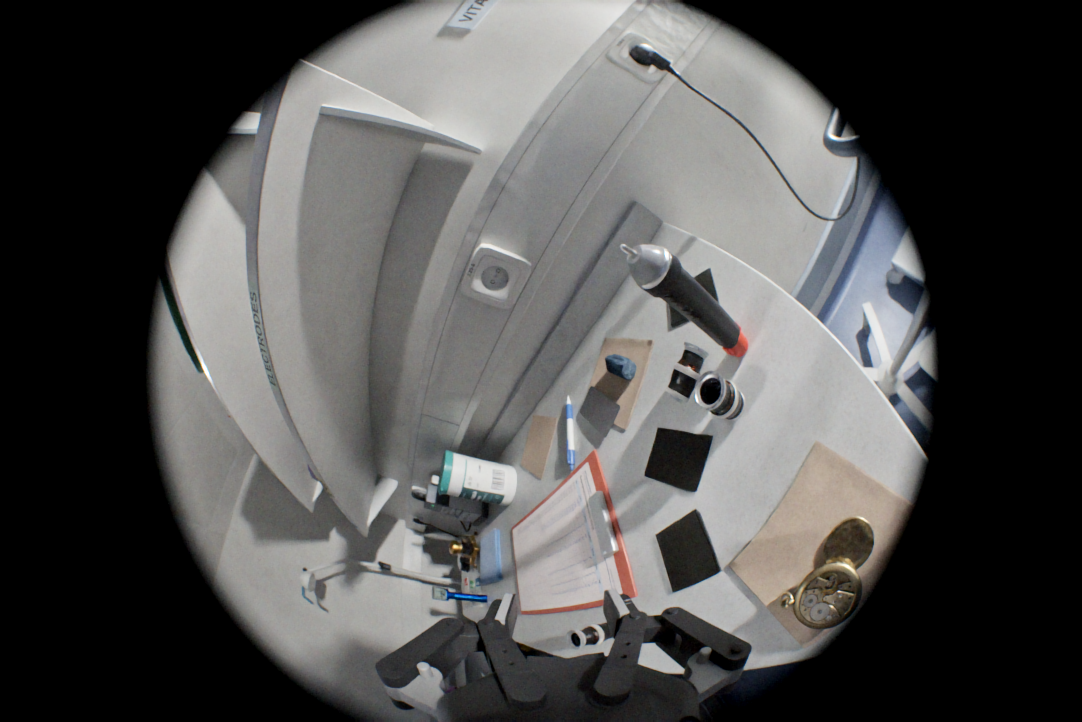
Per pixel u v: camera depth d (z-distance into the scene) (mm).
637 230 352
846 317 366
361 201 188
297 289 146
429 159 257
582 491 339
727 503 150
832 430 78
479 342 427
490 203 280
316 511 974
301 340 184
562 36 96
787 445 116
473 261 324
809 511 73
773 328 152
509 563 458
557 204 289
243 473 635
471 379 479
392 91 135
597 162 245
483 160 276
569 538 320
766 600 62
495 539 541
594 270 401
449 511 683
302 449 227
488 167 285
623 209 343
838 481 59
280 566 485
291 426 192
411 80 130
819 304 442
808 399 107
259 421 282
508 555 476
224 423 494
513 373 559
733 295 202
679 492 204
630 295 388
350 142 96
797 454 104
